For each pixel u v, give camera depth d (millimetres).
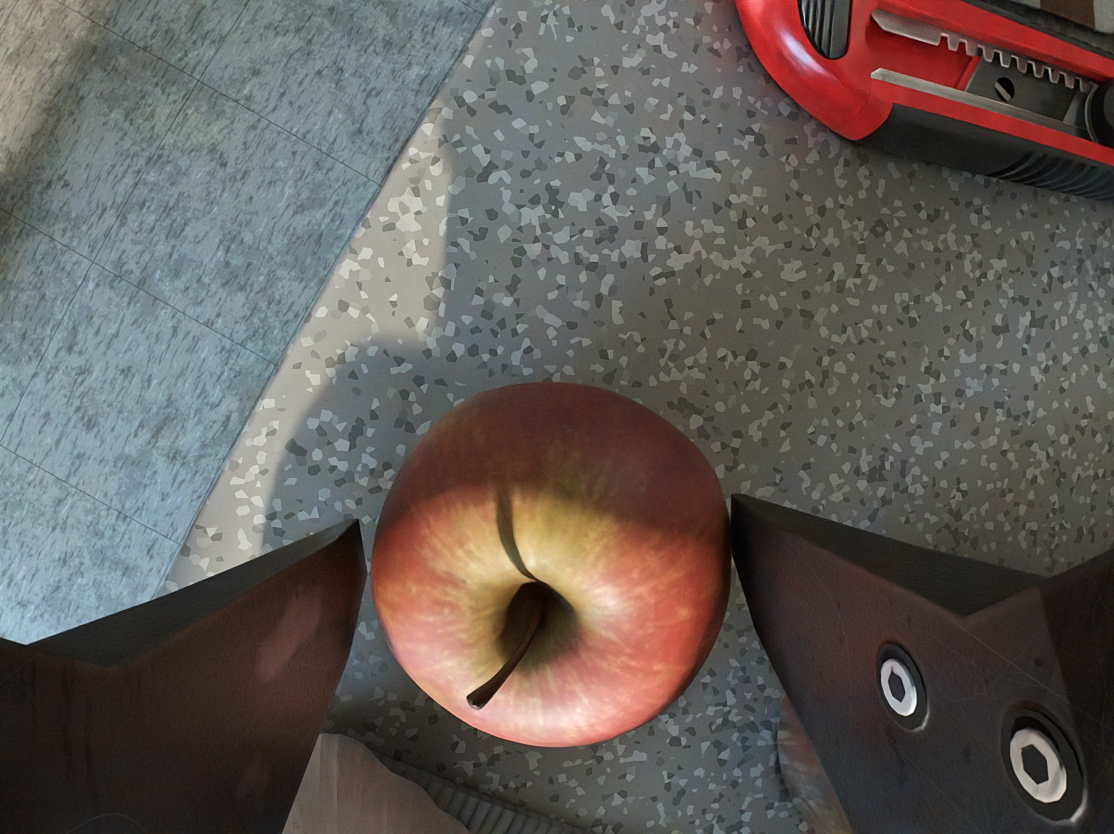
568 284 152
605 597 94
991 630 52
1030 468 175
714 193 156
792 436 163
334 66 990
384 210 145
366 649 151
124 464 982
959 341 169
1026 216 170
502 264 150
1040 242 171
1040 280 172
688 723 164
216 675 70
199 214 975
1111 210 174
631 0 150
